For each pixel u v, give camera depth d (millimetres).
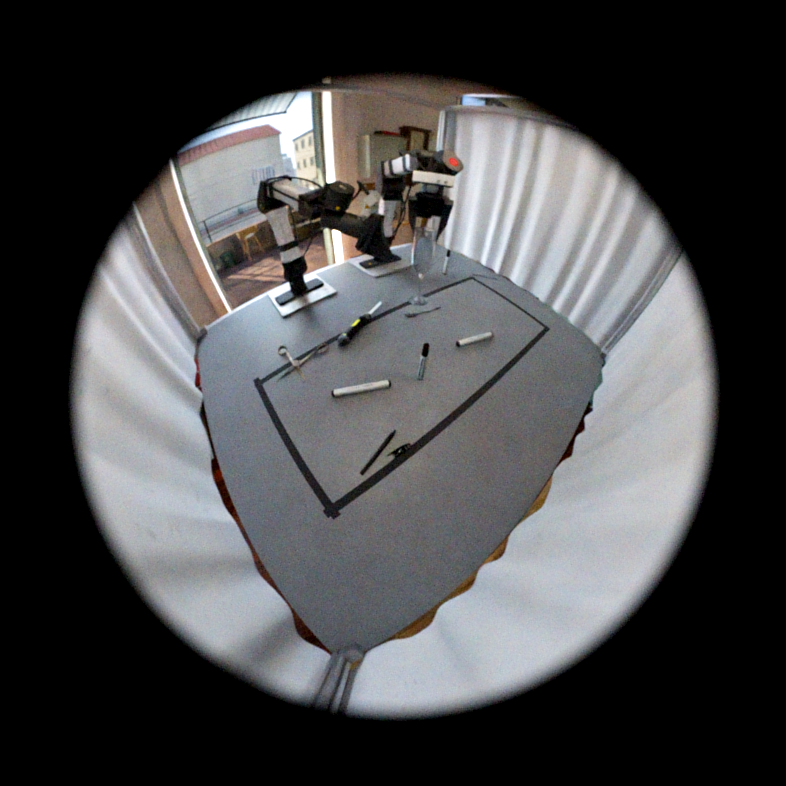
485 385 560
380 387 536
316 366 578
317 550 343
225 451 435
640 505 125
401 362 592
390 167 460
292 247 593
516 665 79
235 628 133
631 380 340
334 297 757
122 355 205
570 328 745
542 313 779
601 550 137
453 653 153
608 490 221
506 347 644
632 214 285
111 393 157
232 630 126
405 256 976
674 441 127
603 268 513
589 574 127
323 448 458
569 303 735
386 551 351
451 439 478
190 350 583
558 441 473
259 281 2495
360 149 896
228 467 415
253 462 428
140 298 292
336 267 900
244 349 614
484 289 834
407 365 587
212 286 1052
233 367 573
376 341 632
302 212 399
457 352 620
